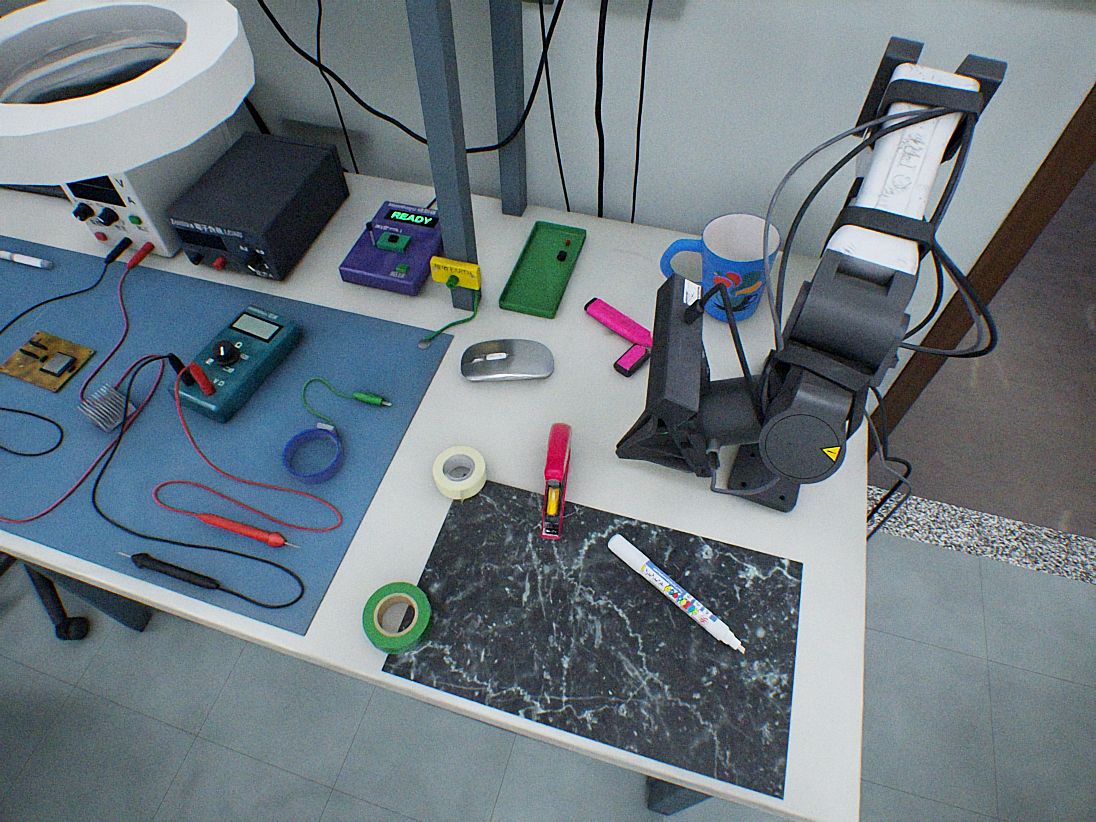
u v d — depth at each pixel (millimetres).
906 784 1194
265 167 888
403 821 1173
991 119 751
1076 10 643
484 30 852
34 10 328
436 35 564
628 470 705
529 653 592
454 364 794
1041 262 2026
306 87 1003
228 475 701
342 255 913
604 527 665
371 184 1009
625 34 804
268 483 698
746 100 823
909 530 1497
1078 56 674
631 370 770
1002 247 864
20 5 1031
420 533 664
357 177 1020
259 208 835
